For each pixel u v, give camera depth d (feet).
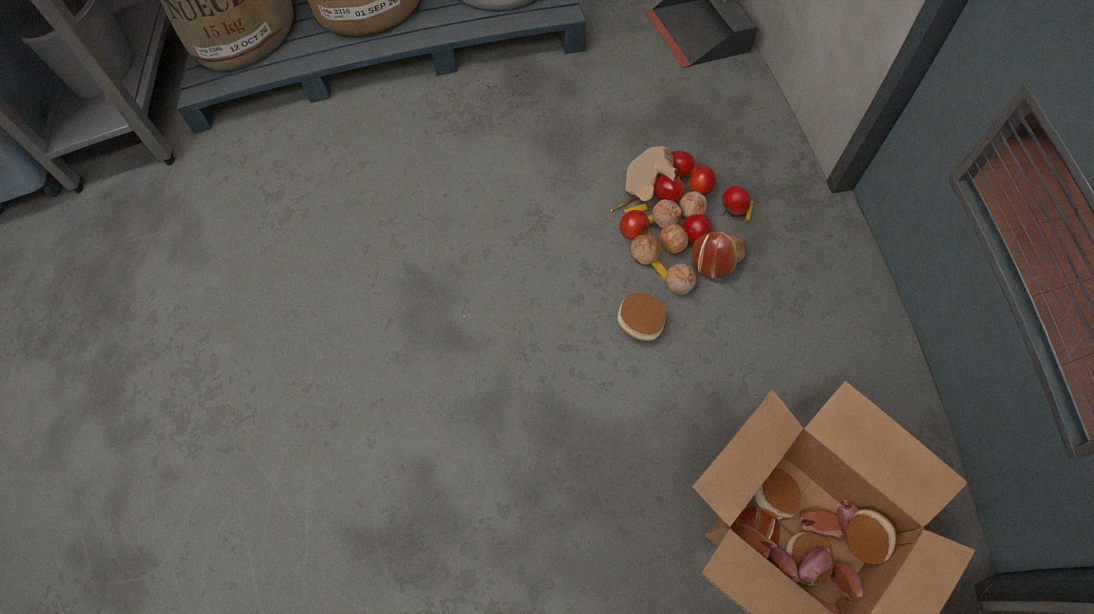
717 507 3.305
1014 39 2.759
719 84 5.450
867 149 4.406
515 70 5.554
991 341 3.512
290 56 5.241
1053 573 2.965
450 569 3.827
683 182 5.002
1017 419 3.322
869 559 3.446
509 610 3.714
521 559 3.848
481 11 5.382
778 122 5.261
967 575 3.635
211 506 3.989
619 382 4.326
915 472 3.254
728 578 3.063
